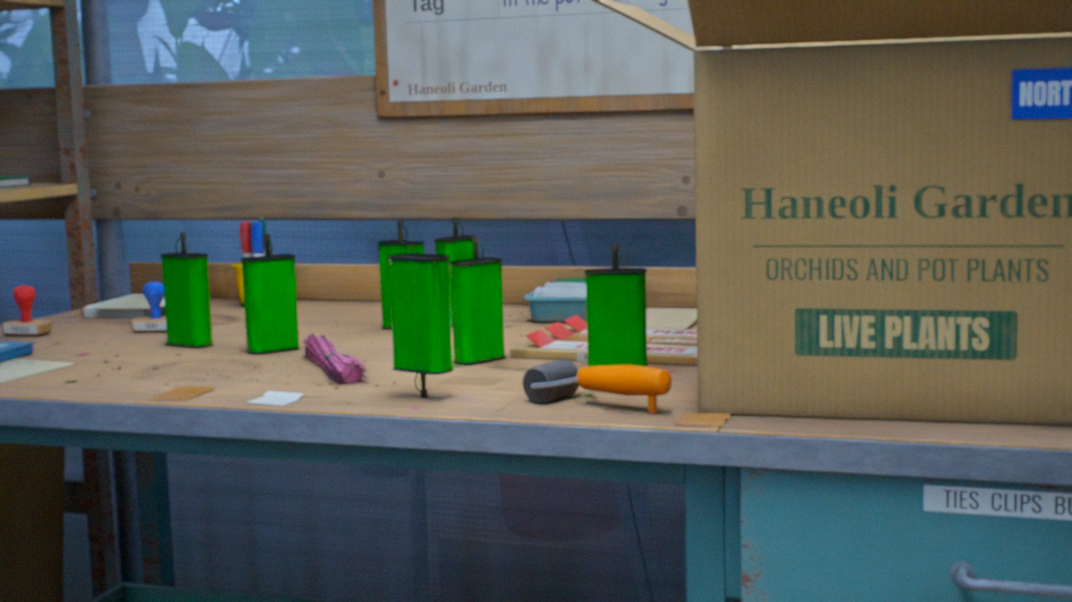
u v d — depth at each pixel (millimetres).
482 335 1723
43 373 1747
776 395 1390
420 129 2301
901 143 1325
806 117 1345
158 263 2440
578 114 2211
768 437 1327
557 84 2203
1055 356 1313
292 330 1855
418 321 1501
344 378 1621
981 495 1284
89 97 2497
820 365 1374
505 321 2061
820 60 1334
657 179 2184
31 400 1598
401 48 2280
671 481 1404
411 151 2311
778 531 1351
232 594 2229
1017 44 1285
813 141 1346
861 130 1333
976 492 1285
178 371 1735
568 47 2189
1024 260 1309
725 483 1384
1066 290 1303
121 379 1692
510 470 1459
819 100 1339
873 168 1335
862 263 1350
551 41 2197
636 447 1371
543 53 2204
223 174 2431
